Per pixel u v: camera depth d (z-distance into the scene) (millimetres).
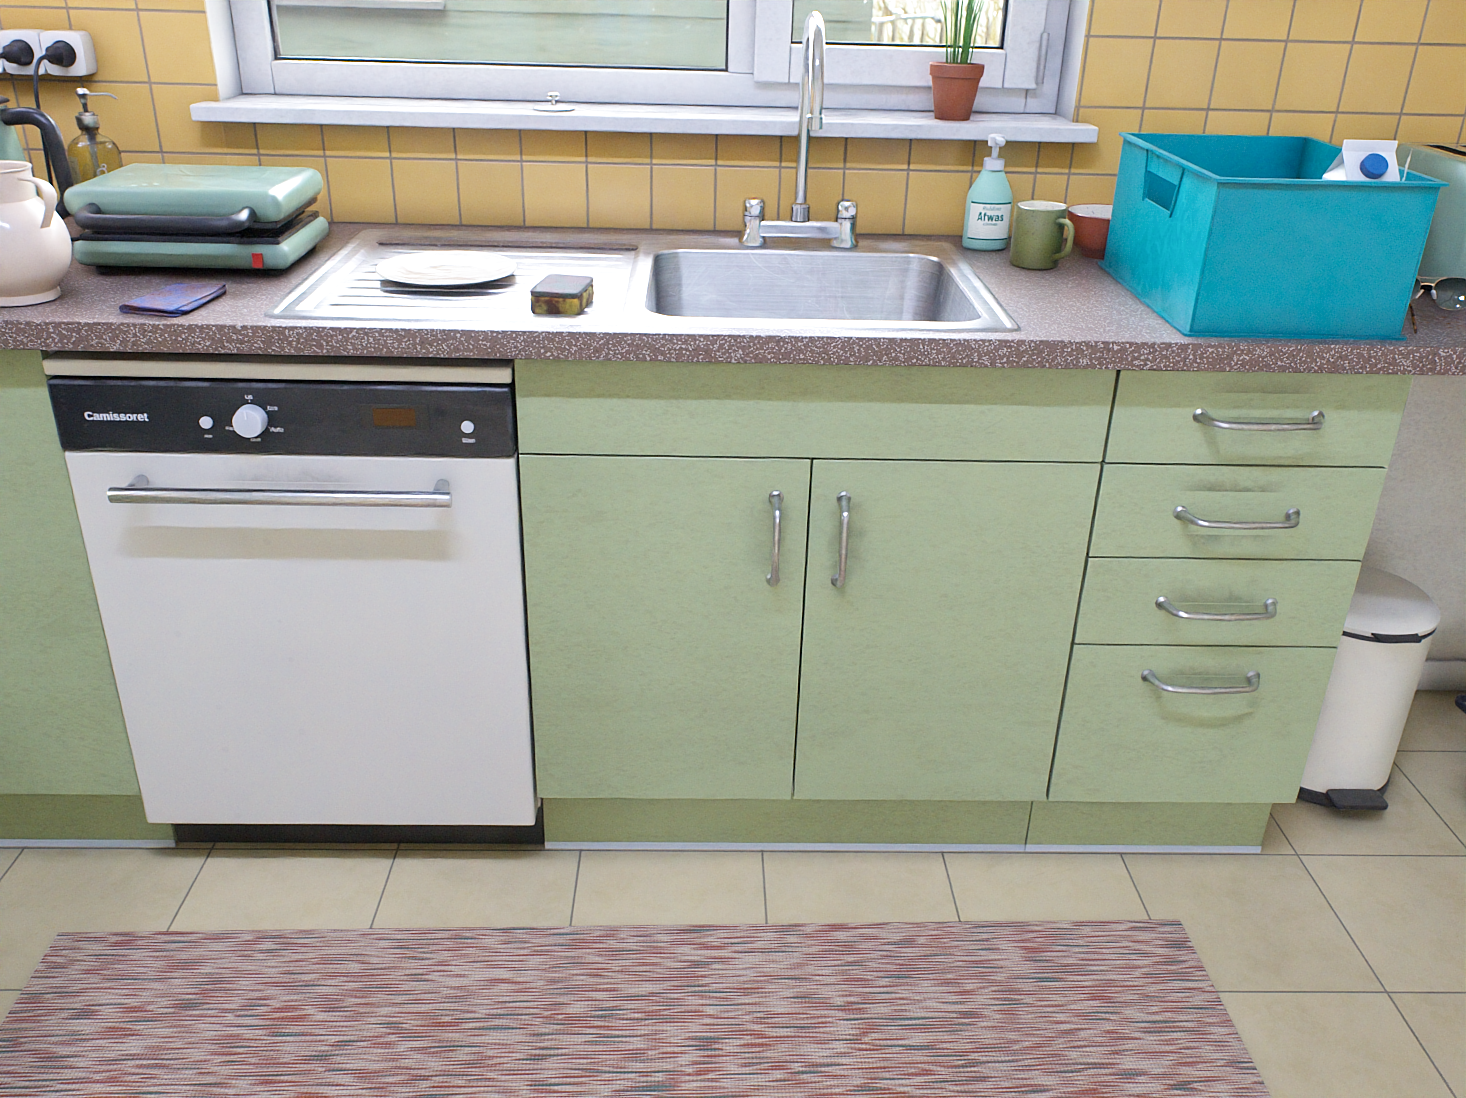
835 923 1888
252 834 2019
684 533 1719
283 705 1813
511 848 2032
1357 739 2126
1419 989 1806
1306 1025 1739
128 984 1744
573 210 2087
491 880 1961
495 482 1666
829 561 1743
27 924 1850
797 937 1859
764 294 1996
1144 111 2039
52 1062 1622
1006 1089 1622
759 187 2078
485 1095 1592
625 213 2092
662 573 1746
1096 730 1880
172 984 1746
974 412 1651
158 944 1814
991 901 1948
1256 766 1916
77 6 1934
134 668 1780
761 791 1916
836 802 2009
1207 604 1788
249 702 1809
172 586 1723
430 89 2100
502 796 1894
